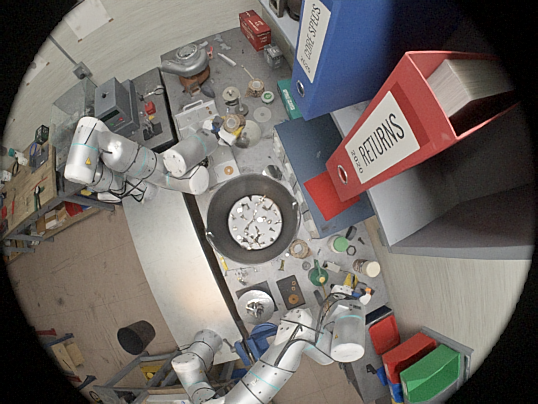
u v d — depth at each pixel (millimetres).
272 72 1240
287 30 513
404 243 394
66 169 495
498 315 322
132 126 1239
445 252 258
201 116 1193
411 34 258
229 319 1173
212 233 920
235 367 1622
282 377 517
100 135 563
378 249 1061
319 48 275
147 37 1096
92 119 533
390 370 715
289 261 1086
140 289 1912
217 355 1135
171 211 1262
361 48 276
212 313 1177
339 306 672
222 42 1282
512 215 185
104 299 1883
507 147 258
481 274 403
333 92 389
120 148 617
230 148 1146
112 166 627
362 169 311
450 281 549
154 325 1857
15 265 1885
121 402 839
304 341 565
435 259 618
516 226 156
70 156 500
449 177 454
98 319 1842
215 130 852
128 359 1778
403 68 155
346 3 182
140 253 1225
